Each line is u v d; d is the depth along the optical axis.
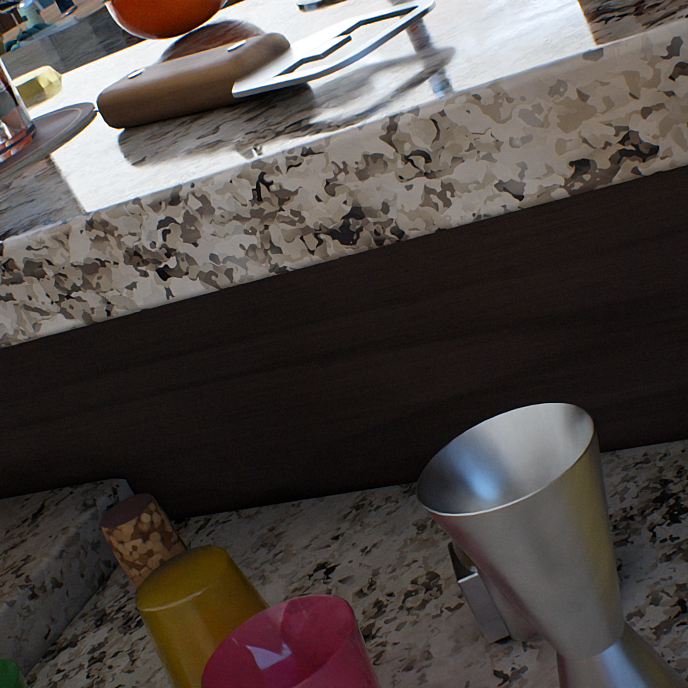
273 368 0.555
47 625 0.571
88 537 0.597
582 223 0.468
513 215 0.477
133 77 0.458
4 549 0.603
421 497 0.344
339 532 0.542
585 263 0.475
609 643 0.352
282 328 0.542
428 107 0.319
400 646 0.457
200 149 0.385
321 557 0.531
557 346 0.497
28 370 0.611
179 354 0.571
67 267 0.388
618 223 0.463
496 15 0.368
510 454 0.363
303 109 0.372
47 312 0.400
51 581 0.577
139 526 0.523
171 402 0.587
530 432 0.360
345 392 0.546
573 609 0.343
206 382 0.573
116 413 0.603
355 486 0.570
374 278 0.513
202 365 0.569
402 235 0.339
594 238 0.469
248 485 0.594
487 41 0.347
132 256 0.376
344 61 0.362
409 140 0.325
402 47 0.386
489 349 0.509
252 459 0.585
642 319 0.478
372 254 0.508
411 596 0.480
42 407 0.620
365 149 0.330
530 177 0.317
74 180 0.428
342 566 0.518
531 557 0.332
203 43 0.565
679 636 0.401
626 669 0.353
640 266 0.468
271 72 0.392
